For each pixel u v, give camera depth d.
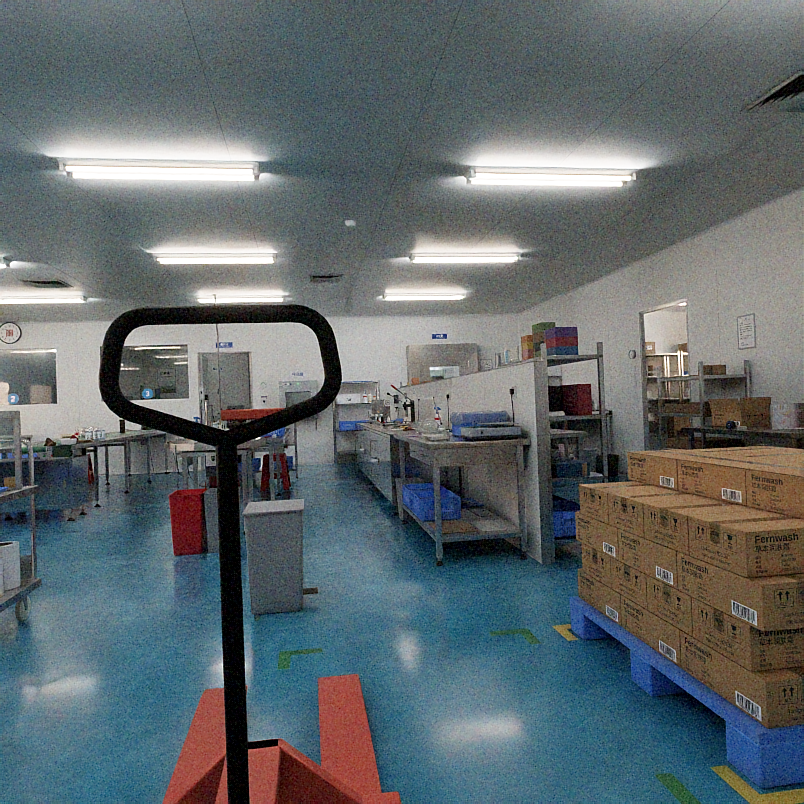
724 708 1.783
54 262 6.704
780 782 1.651
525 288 9.384
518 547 4.408
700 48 3.011
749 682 1.727
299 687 2.350
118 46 2.812
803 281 5.180
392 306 10.627
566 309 9.862
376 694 2.269
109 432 10.247
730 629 1.798
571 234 6.367
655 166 4.552
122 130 3.646
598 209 5.548
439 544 4.017
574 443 9.388
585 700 2.165
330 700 2.058
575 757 1.825
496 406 4.799
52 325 10.796
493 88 3.321
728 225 6.062
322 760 1.711
